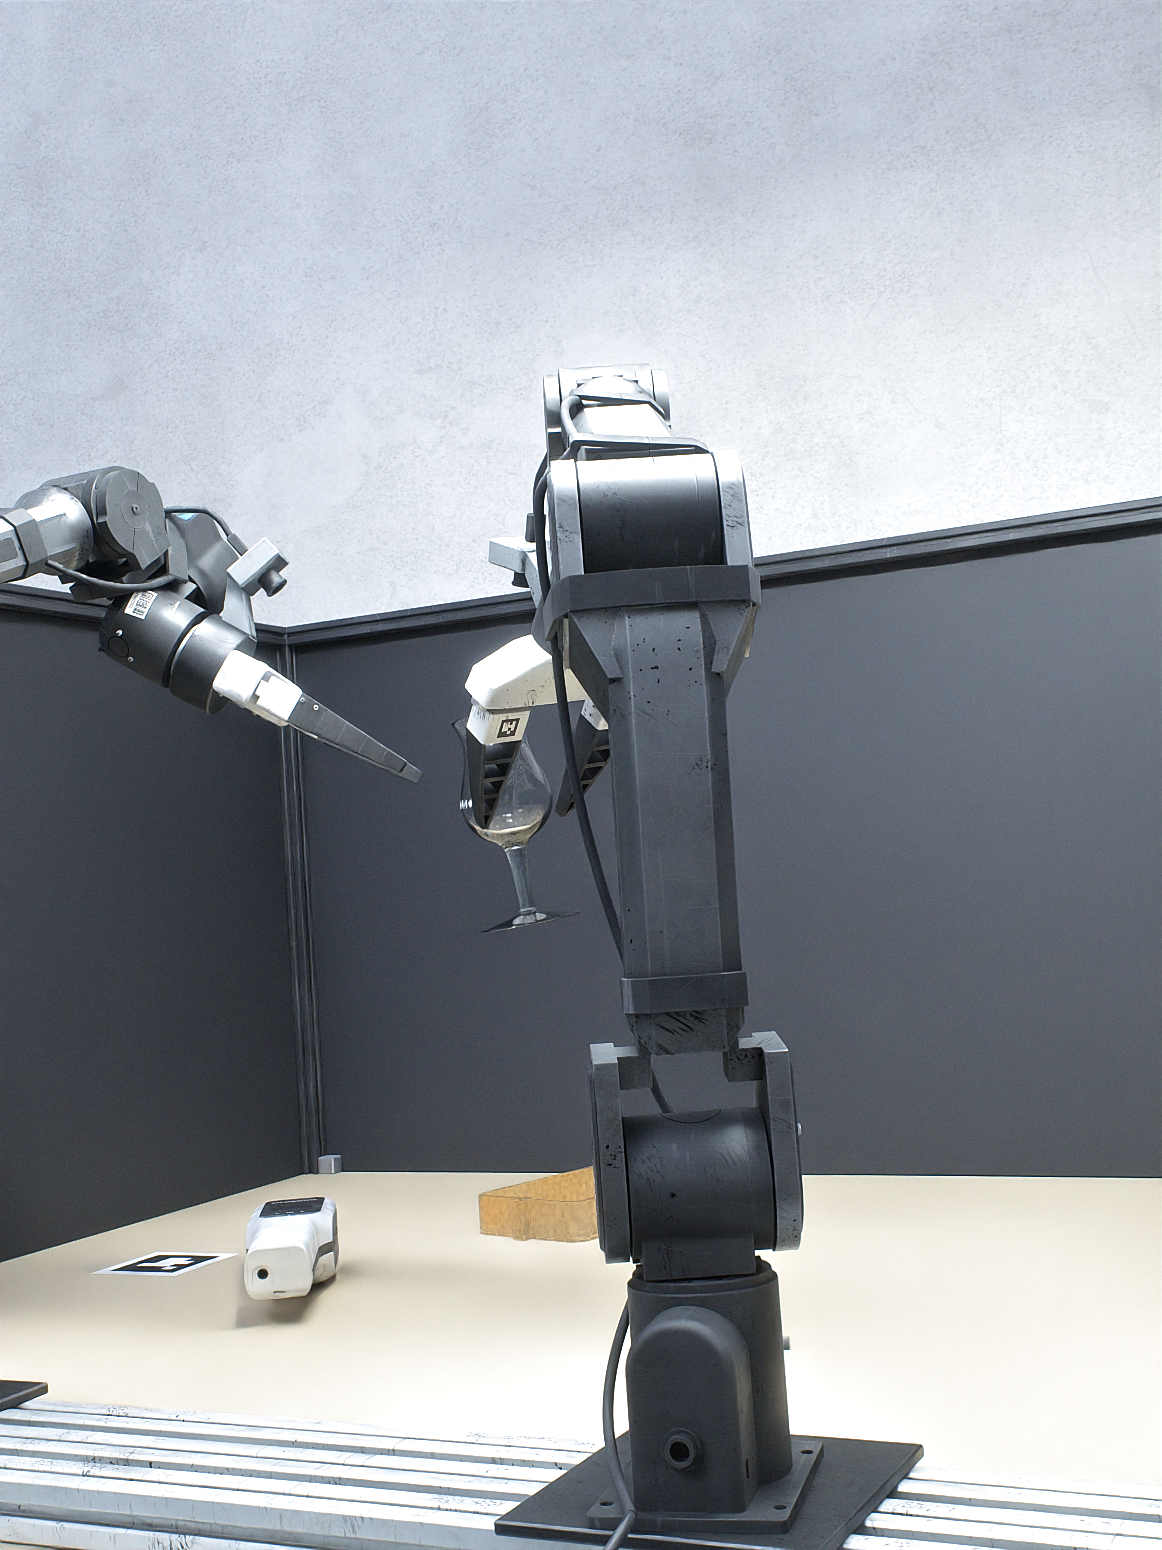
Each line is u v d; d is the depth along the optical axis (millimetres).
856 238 1896
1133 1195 1576
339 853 2042
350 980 2032
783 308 1927
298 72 2184
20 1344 1305
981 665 1733
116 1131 1774
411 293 2113
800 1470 780
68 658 1772
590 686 801
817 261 1913
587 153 2025
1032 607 1714
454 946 1975
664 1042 774
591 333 2017
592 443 833
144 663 1240
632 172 2002
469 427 2077
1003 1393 1020
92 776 1787
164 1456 903
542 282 2044
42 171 2340
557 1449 876
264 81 2204
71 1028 1732
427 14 2114
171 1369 1202
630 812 772
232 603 1249
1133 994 1665
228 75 2226
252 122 2210
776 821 1819
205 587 1279
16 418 2347
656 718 767
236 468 2206
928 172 1867
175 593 1259
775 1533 722
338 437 2148
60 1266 1589
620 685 770
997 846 1722
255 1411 1087
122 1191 1774
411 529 2104
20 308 2349
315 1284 1437
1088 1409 981
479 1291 1370
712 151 1964
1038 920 1704
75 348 2311
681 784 769
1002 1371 1063
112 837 1805
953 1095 1735
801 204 1922
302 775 2061
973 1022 1728
